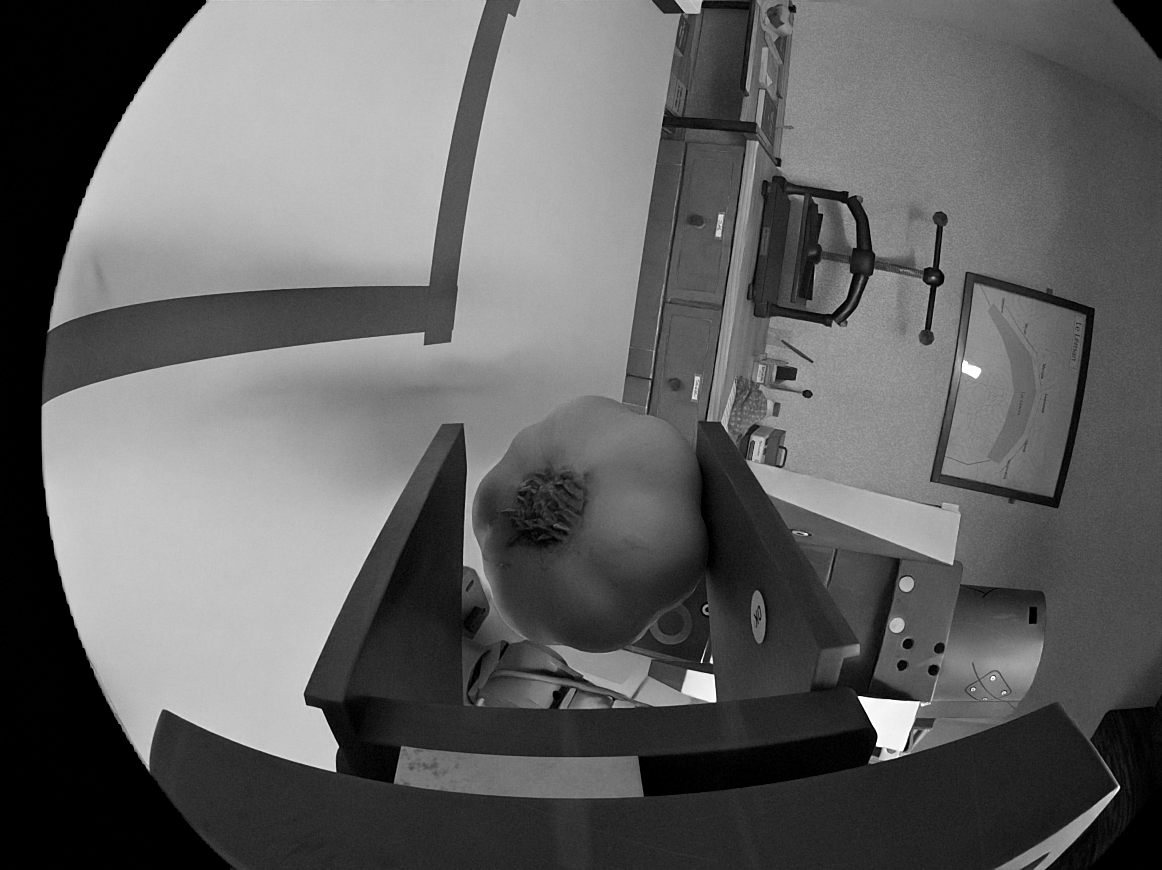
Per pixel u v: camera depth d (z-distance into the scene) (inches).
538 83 20.70
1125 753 53.08
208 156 9.05
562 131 23.32
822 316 67.14
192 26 5.60
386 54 13.27
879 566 8.44
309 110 11.59
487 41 17.08
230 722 11.63
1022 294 67.08
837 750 2.18
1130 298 61.51
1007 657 9.58
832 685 2.43
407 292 17.46
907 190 70.87
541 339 25.89
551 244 24.88
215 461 11.55
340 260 14.48
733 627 3.81
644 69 28.71
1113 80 51.32
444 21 14.80
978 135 65.95
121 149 5.74
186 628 10.48
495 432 23.96
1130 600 65.86
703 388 62.46
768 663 3.04
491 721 2.15
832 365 77.74
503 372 23.65
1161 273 58.45
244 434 12.42
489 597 25.63
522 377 25.08
